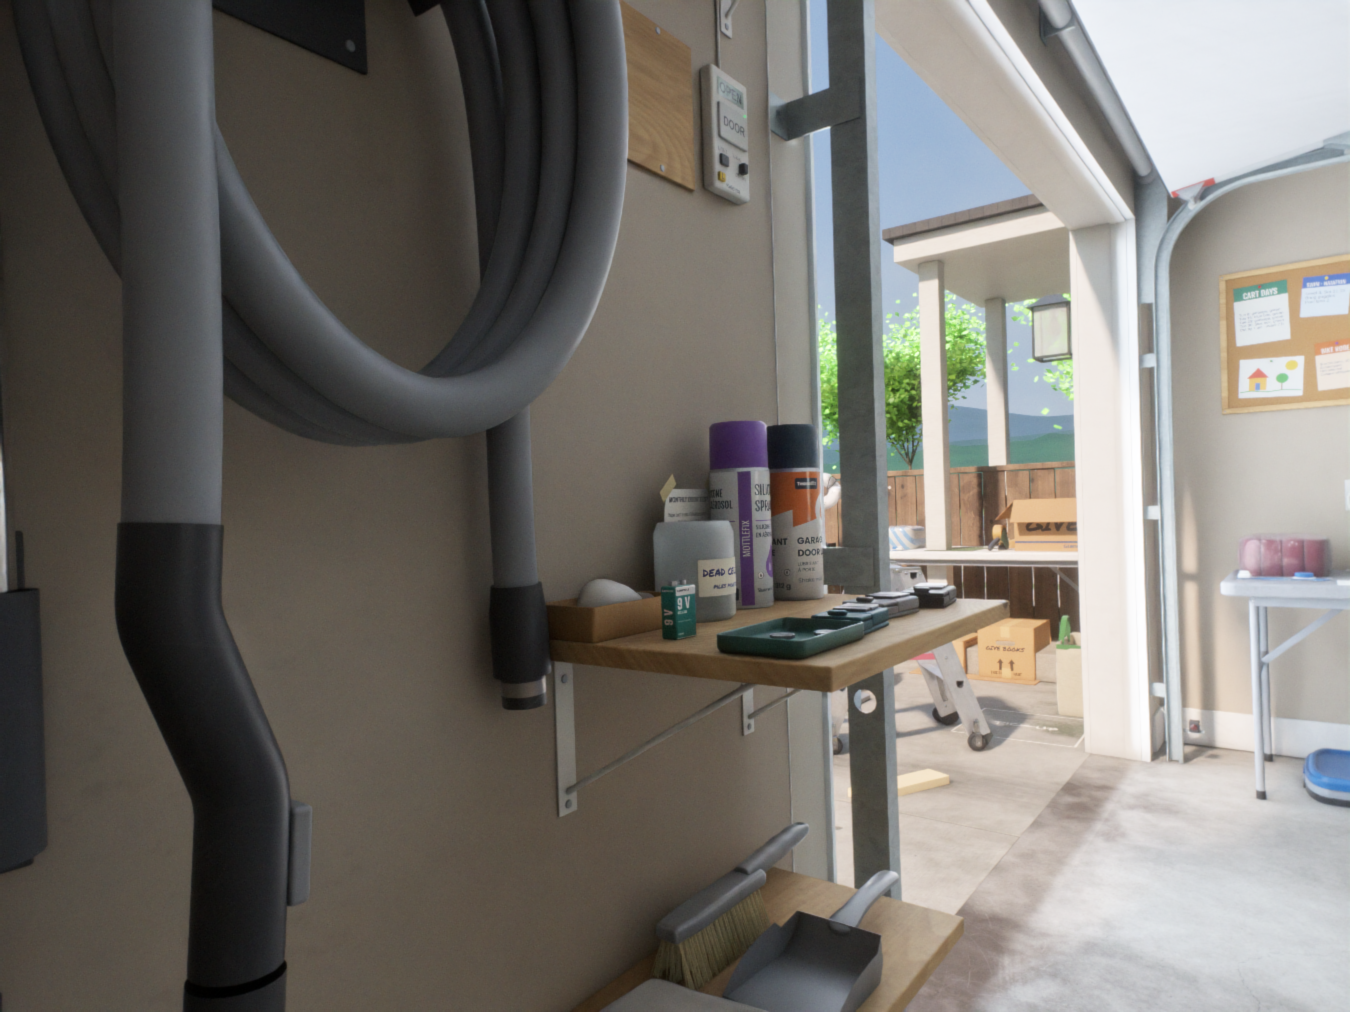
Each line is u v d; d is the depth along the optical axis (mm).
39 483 477
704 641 701
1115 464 3438
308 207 606
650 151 913
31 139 478
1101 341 3457
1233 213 3478
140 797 513
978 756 3519
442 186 700
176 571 353
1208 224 3529
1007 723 4011
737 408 1051
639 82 901
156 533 351
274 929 383
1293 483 3383
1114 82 2358
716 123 994
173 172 357
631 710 877
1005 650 4946
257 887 376
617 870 854
